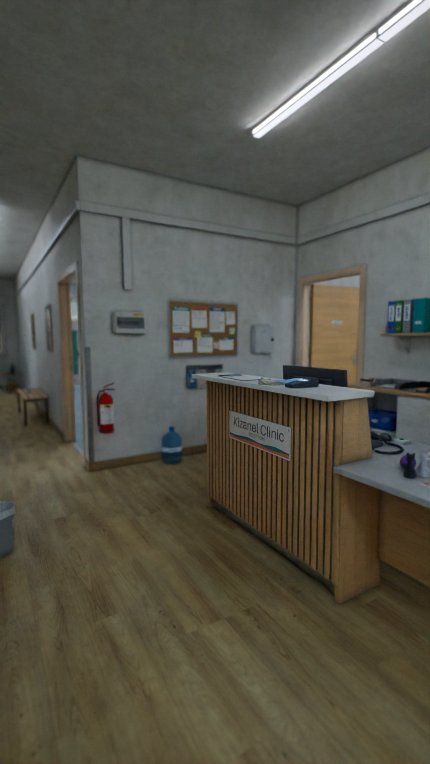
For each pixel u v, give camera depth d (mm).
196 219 4471
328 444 2012
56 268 5167
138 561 2432
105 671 1638
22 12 2175
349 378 5768
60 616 1961
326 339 5462
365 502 2079
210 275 4625
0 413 7438
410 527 1994
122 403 4218
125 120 3188
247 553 2515
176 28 2271
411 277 3883
